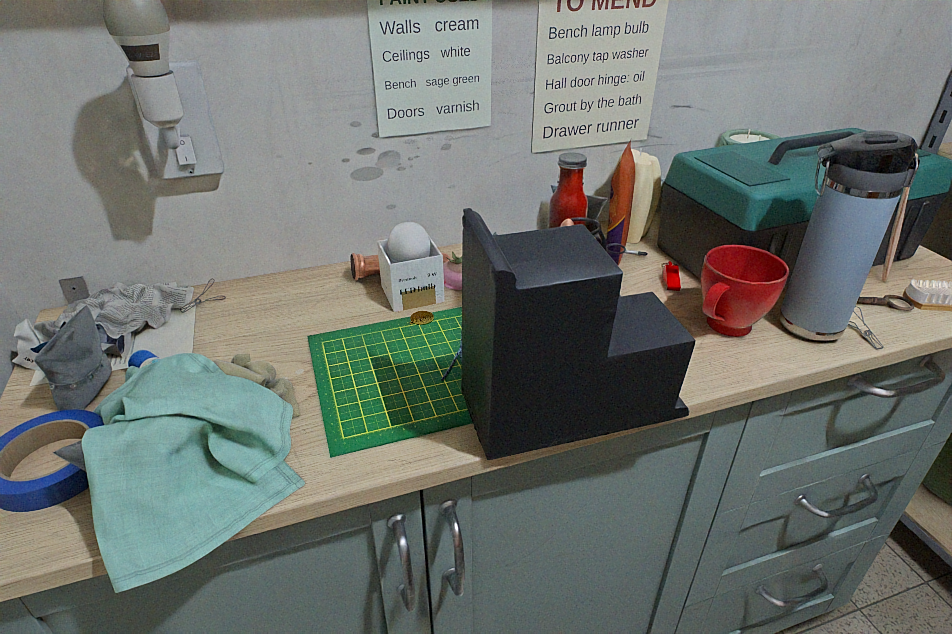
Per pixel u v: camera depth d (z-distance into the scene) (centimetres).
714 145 108.3
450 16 82.1
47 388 71.3
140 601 61.4
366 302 86.6
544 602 88.0
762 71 103.3
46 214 79.2
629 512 82.5
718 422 76.5
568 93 93.5
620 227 84.6
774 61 103.0
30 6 67.6
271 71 78.9
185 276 89.7
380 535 66.8
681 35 94.9
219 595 64.7
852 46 106.6
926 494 147.9
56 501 57.4
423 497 65.8
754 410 77.7
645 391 62.5
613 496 79.2
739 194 80.3
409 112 87.2
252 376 65.7
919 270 94.0
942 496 145.2
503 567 79.7
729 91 103.3
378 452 63.0
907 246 93.7
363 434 64.7
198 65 74.1
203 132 77.9
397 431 65.1
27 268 82.0
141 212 82.9
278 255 92.6
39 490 56.1
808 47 103.7
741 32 98.0
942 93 119.6
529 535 77.7
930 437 98.6
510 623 88.1
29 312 85.1
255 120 81.4
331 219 92.3
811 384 75.1
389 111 86.2
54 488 56.7
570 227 57.7
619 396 61.8
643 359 59.4
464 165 94.7
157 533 53.9
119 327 80.5
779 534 101.5
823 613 126.9
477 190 97.7
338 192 90.4
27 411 68.1
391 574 71.3
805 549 106.3
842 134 89.3
